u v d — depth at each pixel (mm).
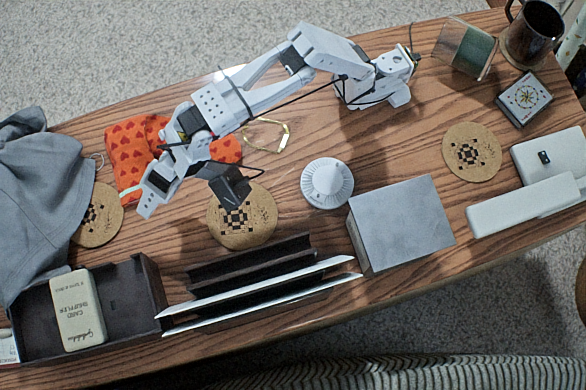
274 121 765
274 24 1650
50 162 699
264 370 996
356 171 745
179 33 1644
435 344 1370
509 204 672
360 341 1376
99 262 710
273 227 719
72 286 607
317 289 585
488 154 750
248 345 775
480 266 791
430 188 626
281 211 730
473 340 1371
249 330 685
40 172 691
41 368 666
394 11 1667
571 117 772
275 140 759
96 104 1575
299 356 1366
